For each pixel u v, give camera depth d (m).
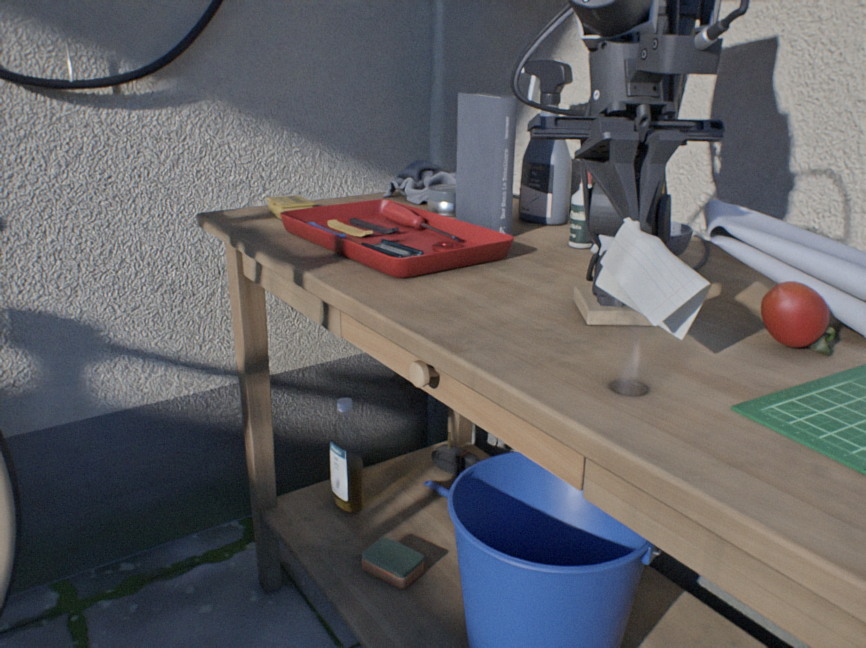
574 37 1.326
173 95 1.408
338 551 1.343
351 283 0.912
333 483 1.464
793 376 0.663
